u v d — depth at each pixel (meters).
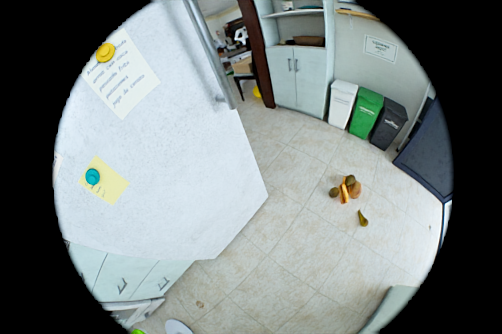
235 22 2.905
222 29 3.414
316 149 1.094
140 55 0.109
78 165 0.098
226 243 0.763
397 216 0.602
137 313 0.391
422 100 0.384
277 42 0.929
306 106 1.215
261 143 1.279
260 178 0.671
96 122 0.107
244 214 0.742
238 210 0.659
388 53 0.381
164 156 0.253
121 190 0.194
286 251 0.753
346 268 0.581
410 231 0.494
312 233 0.769
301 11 0.439
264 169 1.115
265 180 1.059
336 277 0.572
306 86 1.021
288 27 0.748
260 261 0.755
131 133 0.173
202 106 0.265
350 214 0.752
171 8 0.078
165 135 0.233
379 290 0.398
